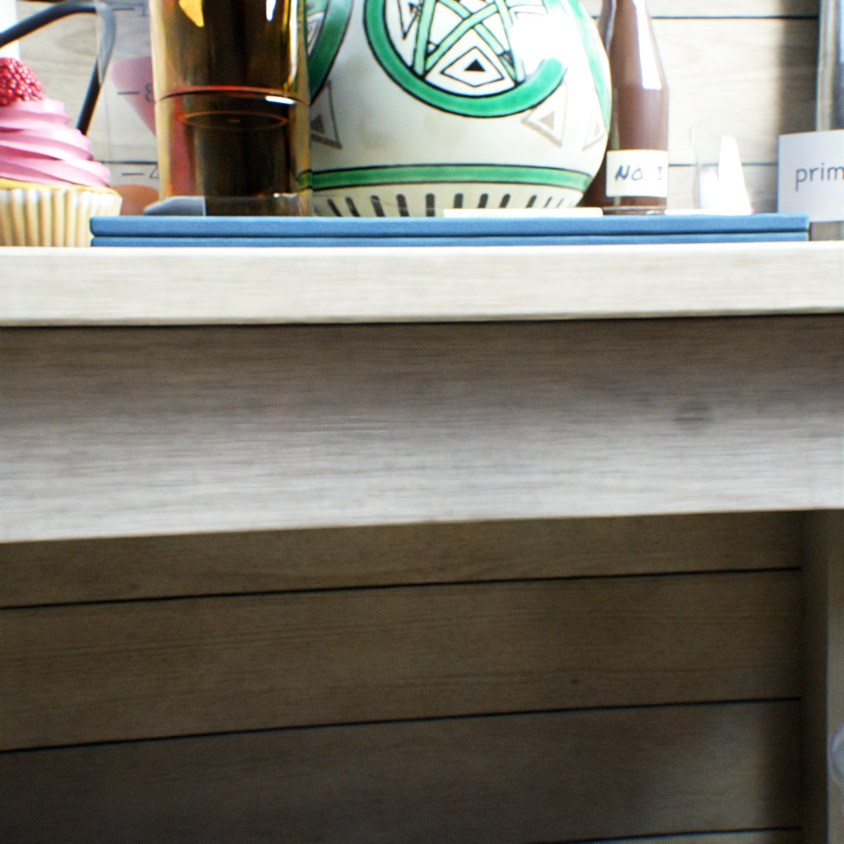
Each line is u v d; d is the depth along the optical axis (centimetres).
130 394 40.7
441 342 42.1
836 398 44.5
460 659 102.6
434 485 42.6
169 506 41.2
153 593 98.1
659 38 99.8
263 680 100.2
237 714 100.2
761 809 108.1
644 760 106.1
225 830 101.0
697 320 43.5
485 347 42.4
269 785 101.2
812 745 105.8
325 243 40.9
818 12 101.6
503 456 42.9
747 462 44.3
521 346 42.6
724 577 105.5
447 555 101.5
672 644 105.4
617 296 38.8
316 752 101.5
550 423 43.0
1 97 45.6
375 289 37.6
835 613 102.1
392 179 52.2
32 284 36.0
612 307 38.8
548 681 104.0
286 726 100.9
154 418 40.9
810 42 101.7
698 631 105.6
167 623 98.5
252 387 41.3
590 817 105.8
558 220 42.1
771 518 105.6
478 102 50.7
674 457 43.8
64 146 45.5
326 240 41.0
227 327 41.0
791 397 44.3
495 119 51.1
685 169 101.2
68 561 96.8
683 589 105.0
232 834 101.1
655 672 105.4
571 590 103.5
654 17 99.7
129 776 99.3
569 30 53.0
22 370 40.1
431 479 42.5
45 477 40.5
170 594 98.3
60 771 98.4
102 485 40.8
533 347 42.6
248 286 37.0
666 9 99.6
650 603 104.7
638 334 43.2
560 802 105.3
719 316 43.7
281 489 41.8
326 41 51.9
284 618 99.9
